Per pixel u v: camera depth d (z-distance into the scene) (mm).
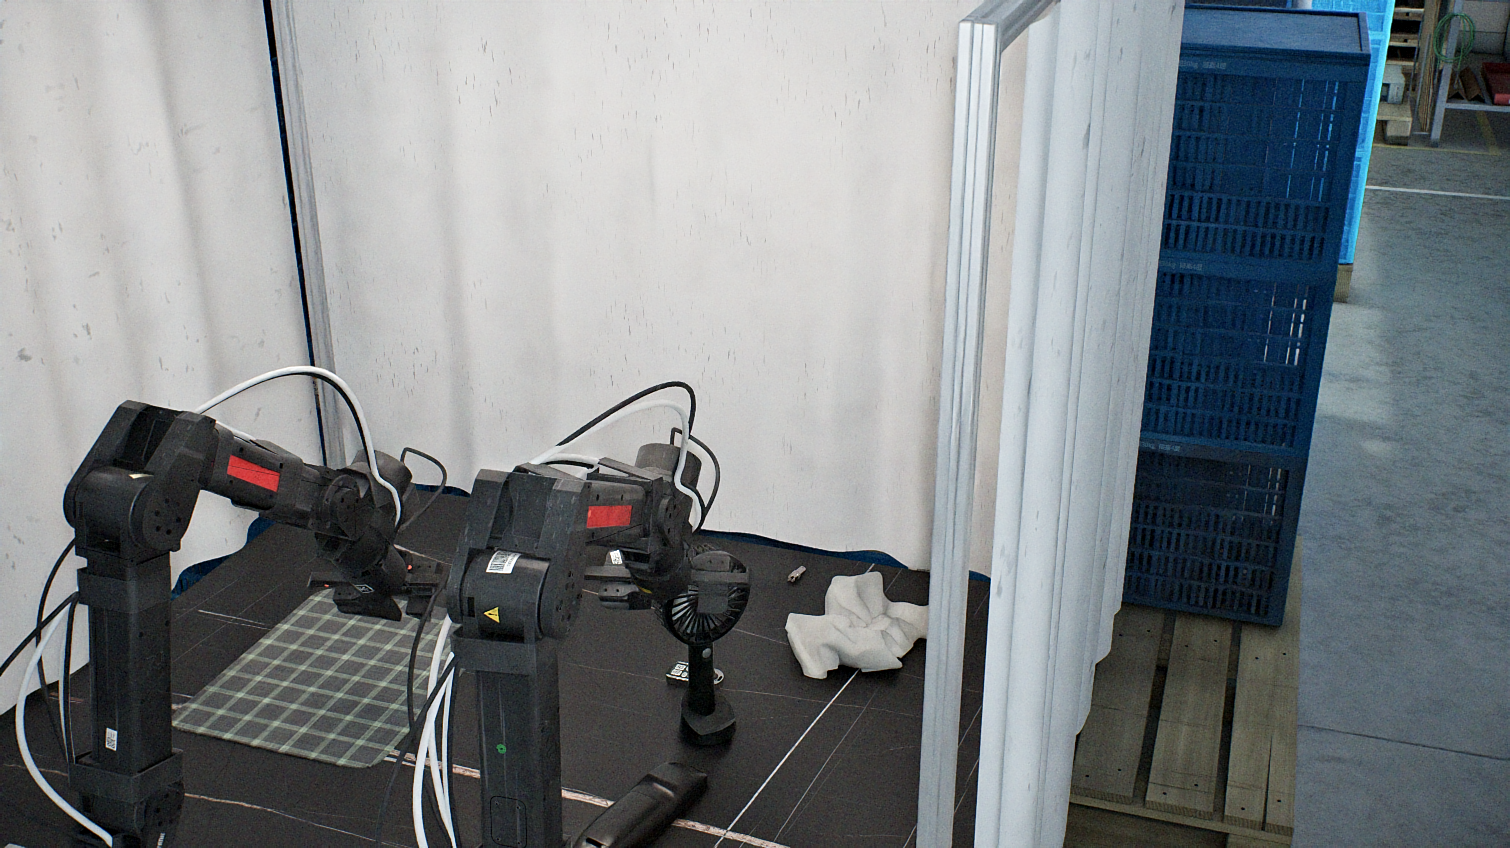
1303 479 2964
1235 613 3109
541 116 1985
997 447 1958
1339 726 3024
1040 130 852
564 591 1158
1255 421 3081
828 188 1901
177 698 1781
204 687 1798
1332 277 2799
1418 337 4902
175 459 1298
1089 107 1007
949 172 1838
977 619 1935
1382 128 7357
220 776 1650
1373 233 5878
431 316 2163
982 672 1829
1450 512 3832
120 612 1308
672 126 1935
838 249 1925
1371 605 3433
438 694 1162
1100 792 2637
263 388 2142
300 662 1845
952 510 934
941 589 953
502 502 1204
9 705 1762
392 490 1598
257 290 2095
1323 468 4054
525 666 1159
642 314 2058
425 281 2143
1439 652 3262
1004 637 976
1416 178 6570
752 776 1650
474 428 2192
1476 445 4181
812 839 1558
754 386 2046
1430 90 6980
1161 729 2794
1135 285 1549
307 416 2232
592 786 1635
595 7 1918
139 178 1850
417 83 2031
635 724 1735
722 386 2056
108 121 1800
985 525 2010
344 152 2106
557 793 1239
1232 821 2579
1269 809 2591
